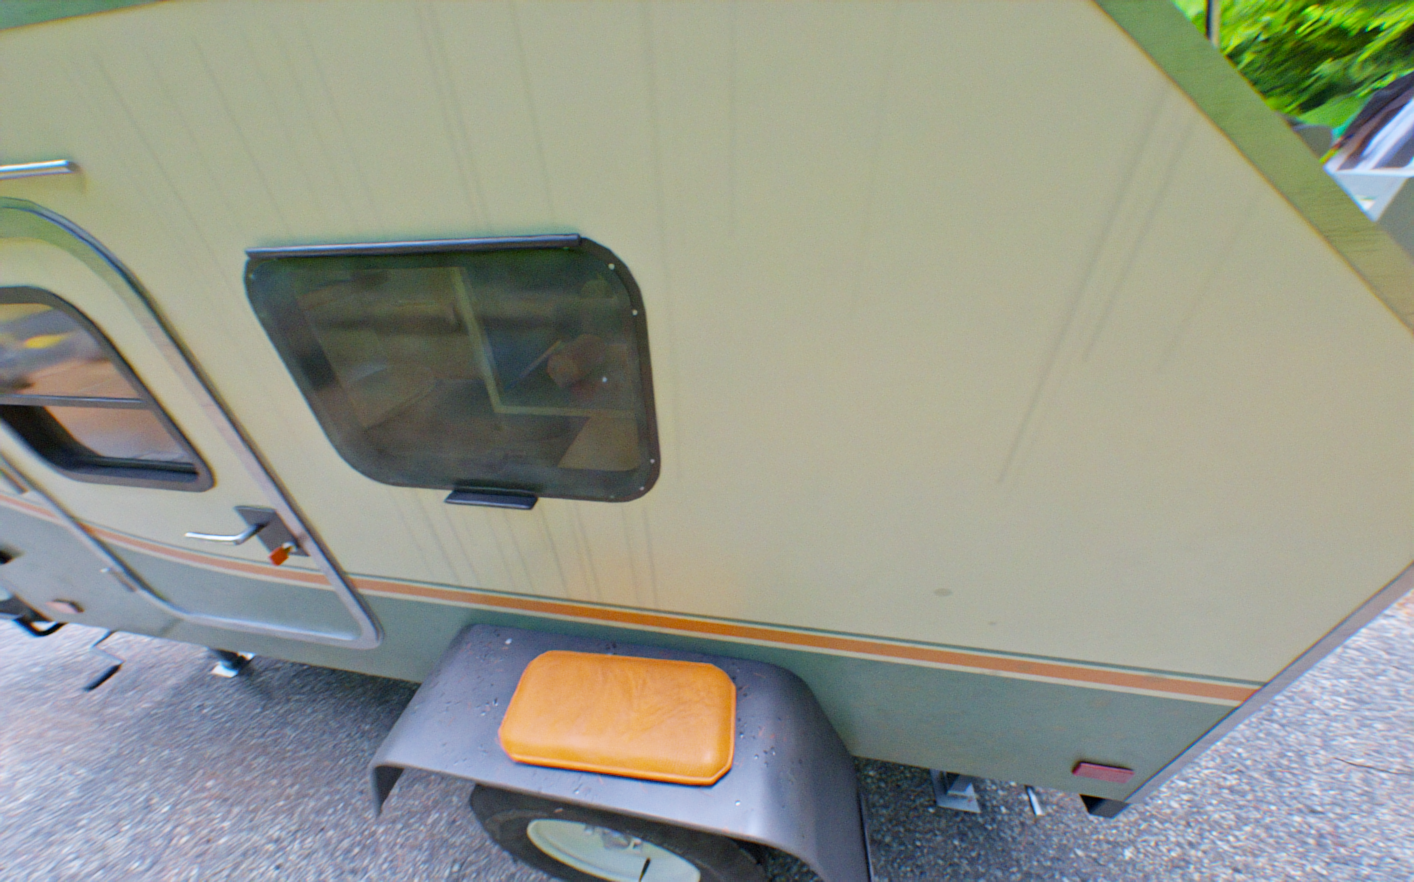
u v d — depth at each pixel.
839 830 0.709
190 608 1.089
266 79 0.414
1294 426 0.417
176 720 1.476
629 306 0.467
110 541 0.972
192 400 0.673
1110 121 0.327
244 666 1.625
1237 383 0.406
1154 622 0.574
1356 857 1.034
